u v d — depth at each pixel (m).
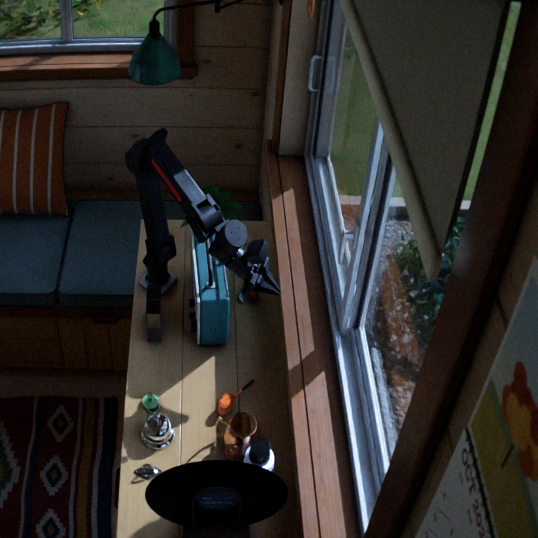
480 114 0.522
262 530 1.537
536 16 0.440
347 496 1.443
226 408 1.723
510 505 0.504
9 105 2.638
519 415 0.498
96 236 2.638
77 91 2.635
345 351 1.690
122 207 2.765
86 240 2.618
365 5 0.889
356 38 0.918
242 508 1.444
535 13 0.441
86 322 2.550
